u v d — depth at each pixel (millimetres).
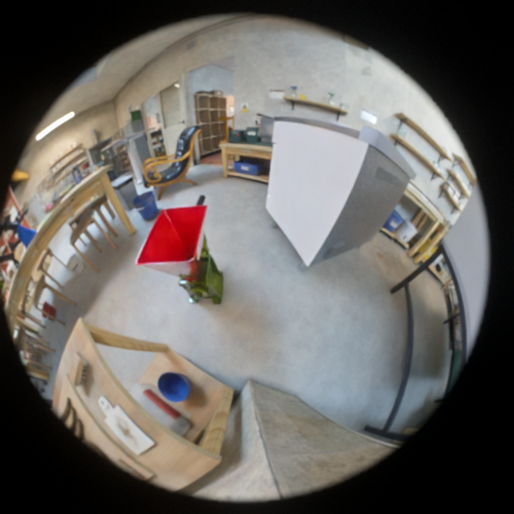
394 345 527
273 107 1141
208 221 1291
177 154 1590
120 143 1367
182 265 419
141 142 2240
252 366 606
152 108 2580
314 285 900
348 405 359
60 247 1131
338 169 402
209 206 1450
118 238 1178
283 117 516
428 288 749
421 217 898
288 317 774
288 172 717
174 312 775
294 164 638
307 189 624
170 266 422
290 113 1127
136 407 87
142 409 92
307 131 440
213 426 144
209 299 841
